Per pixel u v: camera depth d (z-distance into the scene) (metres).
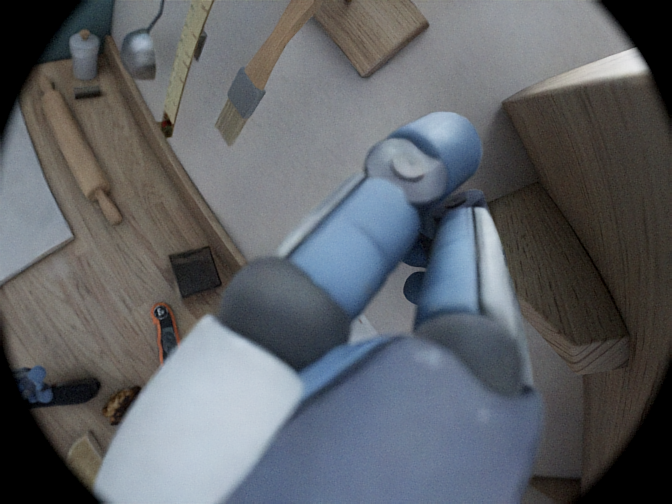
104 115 0.364
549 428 0.273
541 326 0.073
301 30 0.186
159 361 0.333
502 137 0.156
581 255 0.075
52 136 0.278
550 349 0.216
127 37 0.206
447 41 0.140
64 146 0.270
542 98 0.052
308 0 0.119
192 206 0.443
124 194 0.372
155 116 0.398
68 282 0.265
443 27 0.135
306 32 0.185
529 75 0.123
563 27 0.093
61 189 0.283
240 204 0.380
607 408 0.071
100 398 0.243
